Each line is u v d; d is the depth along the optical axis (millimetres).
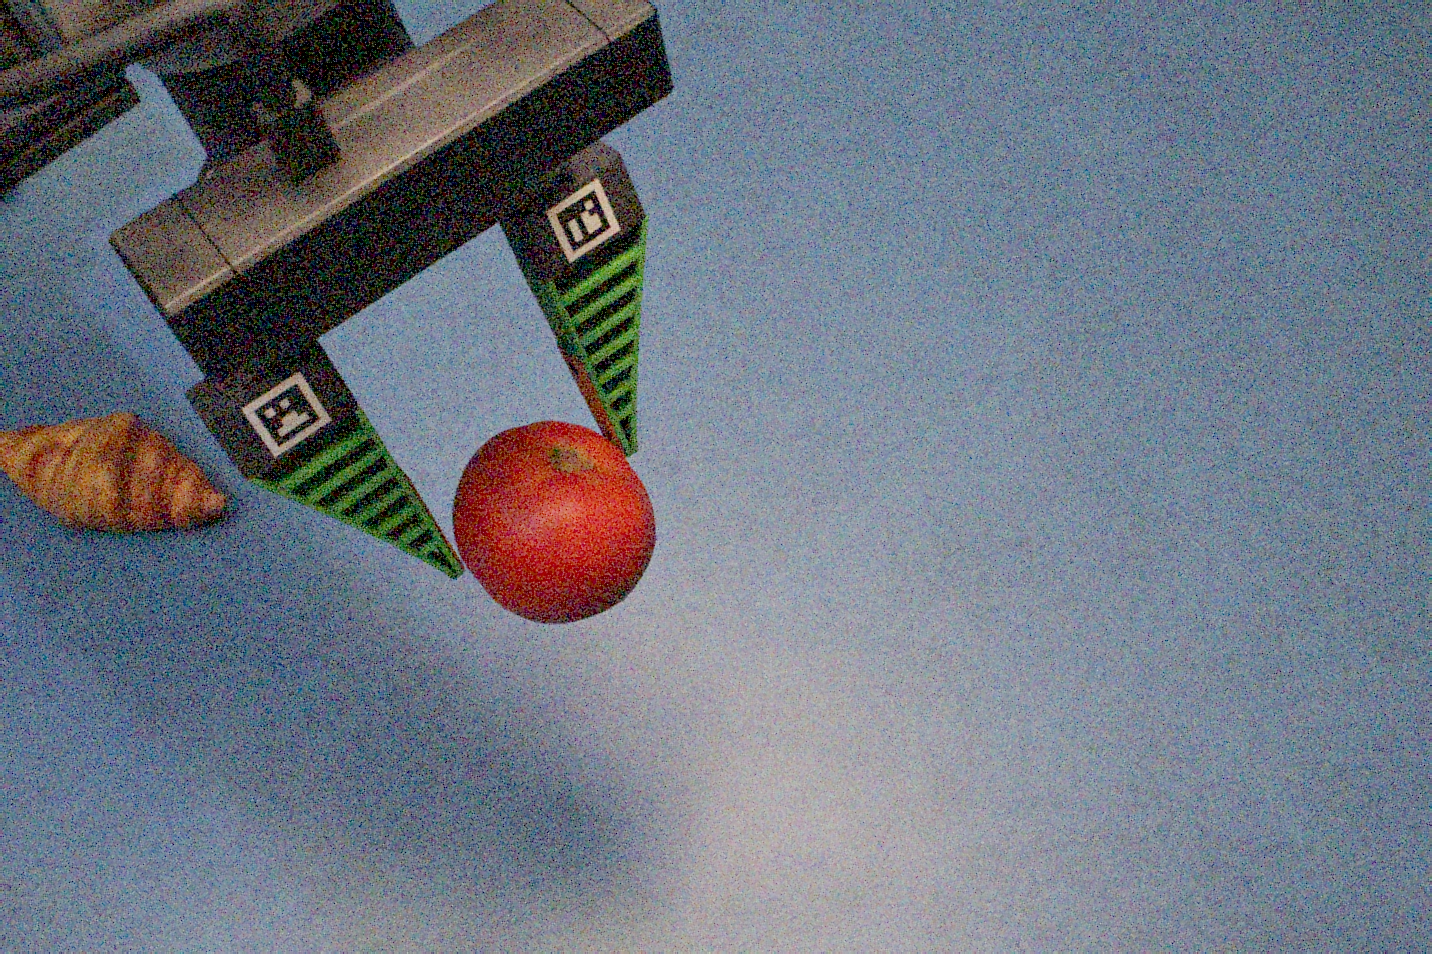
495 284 867
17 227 883
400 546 457
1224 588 786
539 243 433
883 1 959
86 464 770
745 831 731
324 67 358
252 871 723
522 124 331
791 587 786
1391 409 832
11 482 812
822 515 804
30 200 892
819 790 740
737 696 761
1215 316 858
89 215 887
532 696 760
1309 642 773
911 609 781
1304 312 859
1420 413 831
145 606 781
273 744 750
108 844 728
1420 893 719
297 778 742
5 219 886
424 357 846
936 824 733
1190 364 844
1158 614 780
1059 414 830
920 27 949
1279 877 722
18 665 767
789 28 949
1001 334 852
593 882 721
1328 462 818
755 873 723
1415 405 833
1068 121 917
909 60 938
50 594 784
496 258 874
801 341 850
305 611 780
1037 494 809
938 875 722
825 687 763
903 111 921
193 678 764
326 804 737
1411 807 736
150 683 763
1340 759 747
